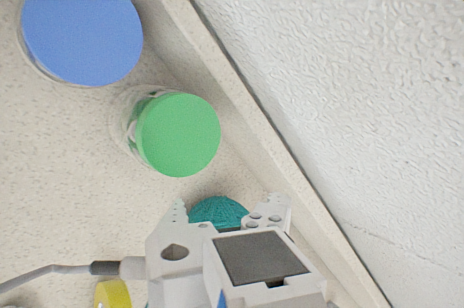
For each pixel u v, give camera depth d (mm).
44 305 284
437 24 135
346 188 327
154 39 262
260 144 284
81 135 268
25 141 247
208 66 233
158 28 239
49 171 261
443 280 342
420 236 297
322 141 284
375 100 196
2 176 243
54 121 255
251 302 83
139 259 147
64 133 261
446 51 141
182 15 213
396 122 199
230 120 289
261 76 268
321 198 414
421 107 176
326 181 349
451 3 125
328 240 385
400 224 307
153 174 314
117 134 285
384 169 250
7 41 226
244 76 289
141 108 235
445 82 153
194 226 154
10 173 246
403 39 151
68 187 272
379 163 248
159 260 127
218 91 255
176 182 331
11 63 230
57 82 249
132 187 305
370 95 196
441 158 196
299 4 178
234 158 366
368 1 148
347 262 410
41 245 271
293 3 180
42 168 258
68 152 266
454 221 240
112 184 293
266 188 394
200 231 149
